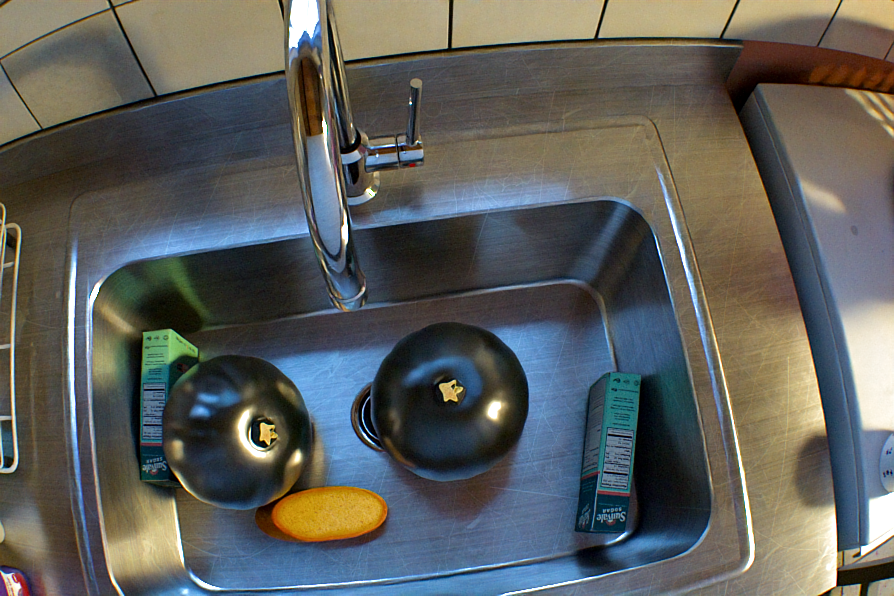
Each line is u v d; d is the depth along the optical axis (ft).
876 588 3.518
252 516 2.533
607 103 2.422
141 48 1.864
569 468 2.611
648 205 2.279
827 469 1.983
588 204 2.312
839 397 2.077
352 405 2.680
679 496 2.209
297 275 2.488
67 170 2.328
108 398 2.167
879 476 1.867
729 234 2.258
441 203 2.270
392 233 2.308
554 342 2.776
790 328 2.148
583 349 2.767
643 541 2.339
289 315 2.794
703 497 2.021
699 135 2.388
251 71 2.106
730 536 1.916
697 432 2.053
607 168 2.322
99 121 2.111
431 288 2.768
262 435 2.195
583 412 2.683
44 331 2.117
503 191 2.287
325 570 2.470
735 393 2.076
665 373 2.275
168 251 2.209
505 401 2.313
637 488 2.579
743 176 2.336
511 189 2.290
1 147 2.079
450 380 2.276
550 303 2.829
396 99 2.352
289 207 2.262
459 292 2.831
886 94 2.415
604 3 2.031
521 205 2.274
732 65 2.344
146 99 2.120
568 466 2.613
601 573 1.926
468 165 2.318
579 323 2.802
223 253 2.251
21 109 1.930
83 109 2.058
